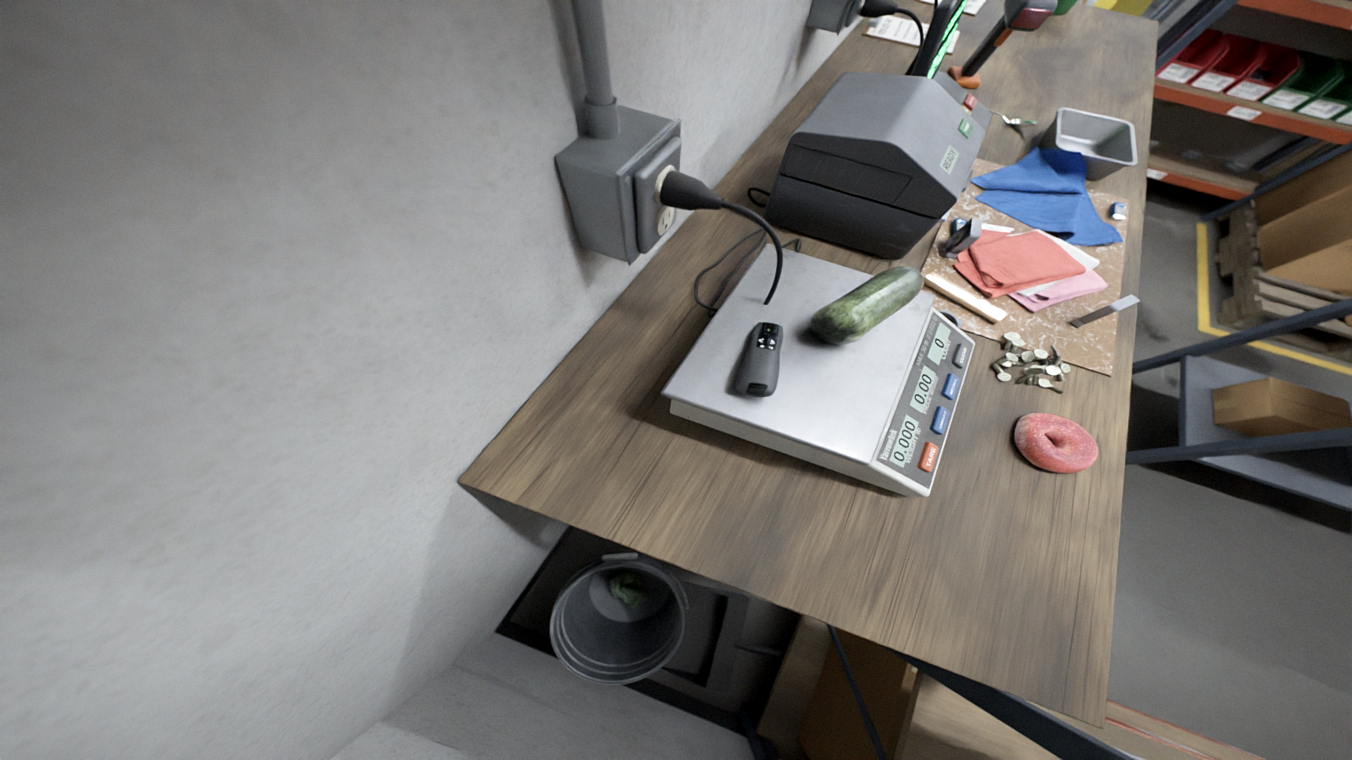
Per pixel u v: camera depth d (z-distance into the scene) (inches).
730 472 16.13
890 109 17.08
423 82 6.77
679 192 11.59
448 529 17.34
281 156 5.67
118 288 4.98
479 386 13.37
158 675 8.53
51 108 3.94
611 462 15.97
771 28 18.61
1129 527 52.71
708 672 42.53
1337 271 64.40
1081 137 27.96
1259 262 69.72
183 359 5.95
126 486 6.18
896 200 18.18
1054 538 15.87
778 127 26.57
